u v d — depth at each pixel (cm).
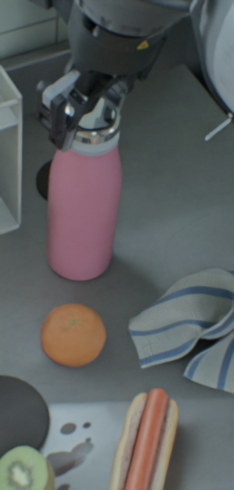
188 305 94.9
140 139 114.9
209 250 105.6
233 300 97.5
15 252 103.0
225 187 111.4
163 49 119.1
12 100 89.5
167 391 94.4
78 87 77.8
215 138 116.1
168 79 121.7
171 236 106.3
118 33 72.4
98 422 91.7
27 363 94.9
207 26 50.9
